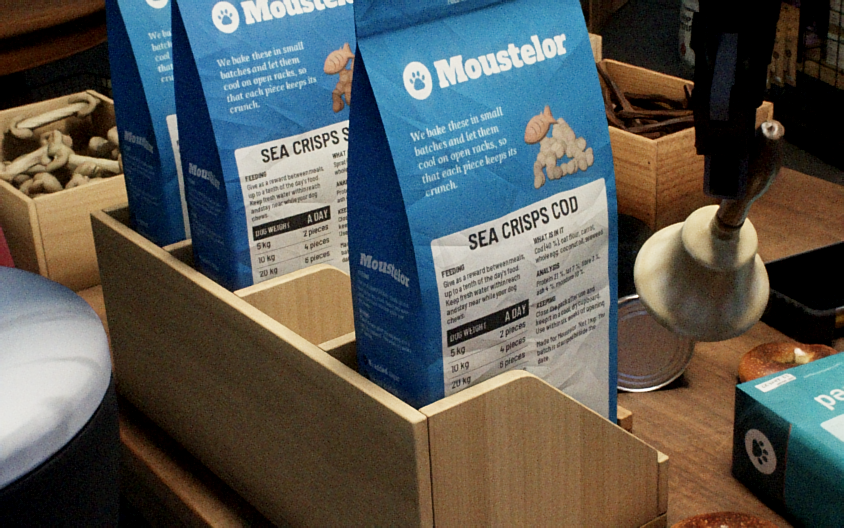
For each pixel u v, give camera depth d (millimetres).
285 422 1041
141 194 1209
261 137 1077
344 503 999
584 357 1003
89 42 2796
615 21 5407
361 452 953
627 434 1021
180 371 1187
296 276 1102
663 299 809
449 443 909
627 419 1195
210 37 1053
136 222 1237
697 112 632
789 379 1109
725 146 663
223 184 1073
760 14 646
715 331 806
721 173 698
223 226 1091
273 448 1073
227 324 1076
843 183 3689
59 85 4974
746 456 1119
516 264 927
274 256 1111
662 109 1801
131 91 1190
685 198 1643
